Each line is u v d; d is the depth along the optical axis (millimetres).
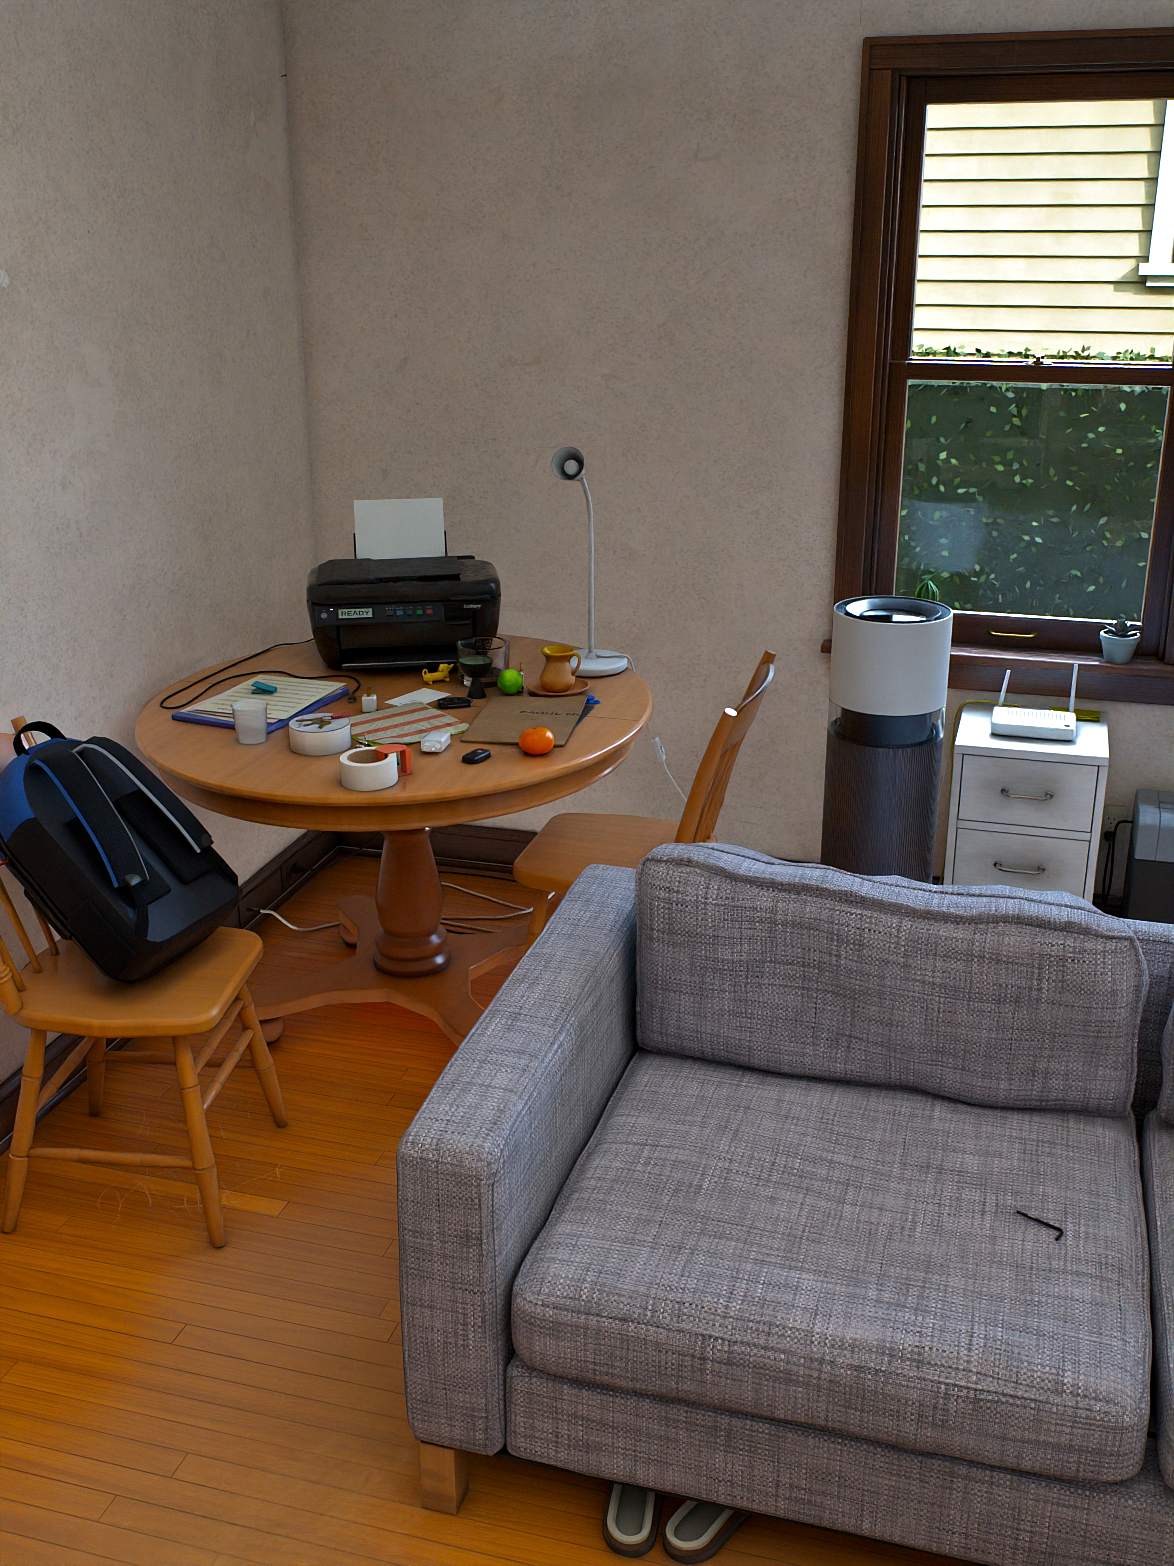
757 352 3717
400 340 3959
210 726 3241
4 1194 2960
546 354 3864
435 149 3775
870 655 3141
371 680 3545
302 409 4069
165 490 3476
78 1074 3324
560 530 4006
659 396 3819
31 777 2738
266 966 3834
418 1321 2106
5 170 2857
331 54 3770
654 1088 2488
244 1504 2254
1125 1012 2317
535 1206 2188
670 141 3615
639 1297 2022
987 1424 1891
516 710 3308
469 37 3666
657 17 3535
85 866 2688
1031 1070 2377
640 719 3270
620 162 3662
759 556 3880
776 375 3722
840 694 3221
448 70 3704
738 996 2477
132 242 3264
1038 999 2328
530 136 3701
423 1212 2044
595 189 3699
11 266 2899
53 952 2906
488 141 3733
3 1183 2994
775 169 3570
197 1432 2386
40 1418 2416
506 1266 2090
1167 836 3570
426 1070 3373
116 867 2678
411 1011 3618
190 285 3495
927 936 2362
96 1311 2647
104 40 3106
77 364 3121
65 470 3117
